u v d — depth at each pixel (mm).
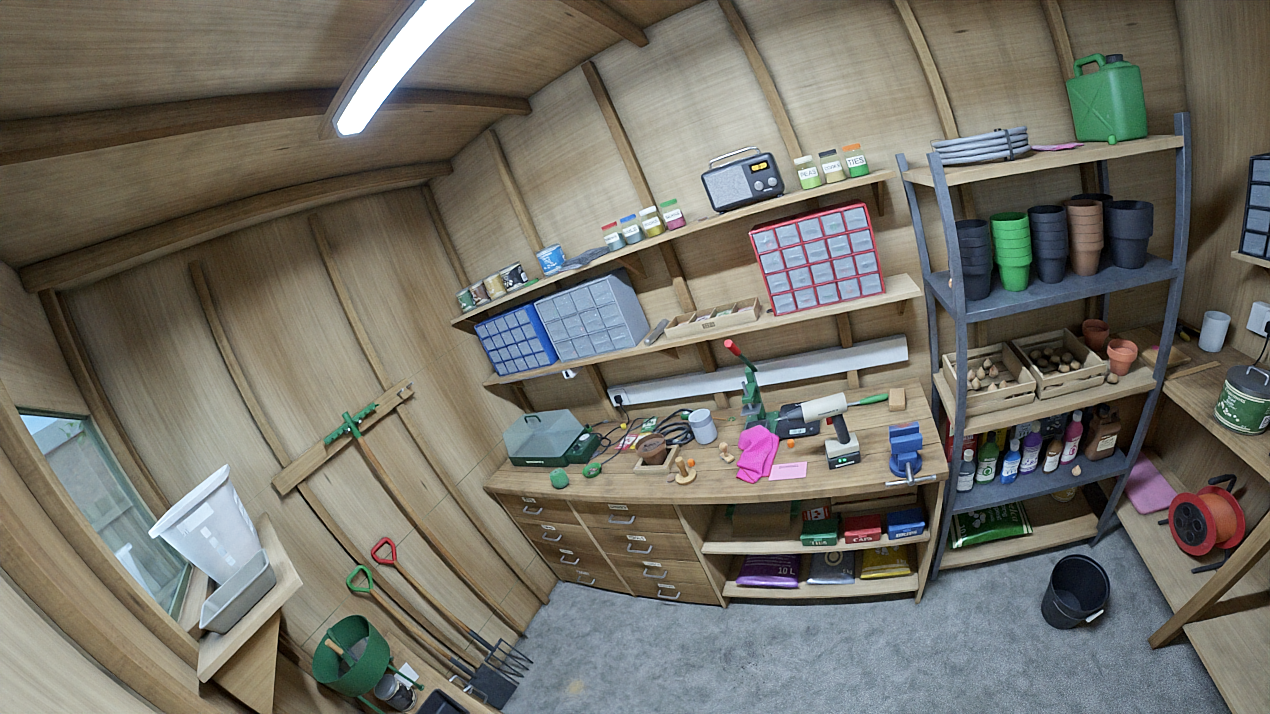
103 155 256
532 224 1730
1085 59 391
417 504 1599
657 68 1199
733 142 1243
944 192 691
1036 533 952
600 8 844
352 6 462
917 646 985
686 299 1575
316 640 942
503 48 962
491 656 1648
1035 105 649
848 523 1215
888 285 1122
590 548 1818
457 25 735
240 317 1003
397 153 1348
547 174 1592
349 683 709
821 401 1057
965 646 851
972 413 924
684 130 1289
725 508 1668
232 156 626
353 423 1324
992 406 880
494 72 1097
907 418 1130
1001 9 544
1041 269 684
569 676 1523
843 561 1416
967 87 761
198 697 203
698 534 1496
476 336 2122
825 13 860
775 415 1505
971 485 1041
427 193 1873
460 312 2048
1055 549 888
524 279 1731
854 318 1352
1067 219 590
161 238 576
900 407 1176
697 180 1366
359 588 1166
